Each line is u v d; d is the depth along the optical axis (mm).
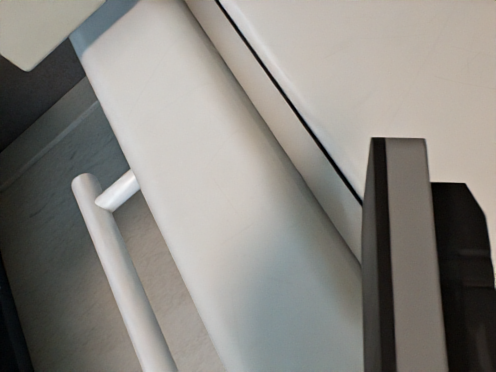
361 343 223
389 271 92
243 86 304
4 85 1417
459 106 237
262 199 261
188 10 336
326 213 260
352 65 264
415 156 103
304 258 243
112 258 342
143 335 316
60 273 1306
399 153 103
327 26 277
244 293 249
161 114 303
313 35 279
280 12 292
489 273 96
